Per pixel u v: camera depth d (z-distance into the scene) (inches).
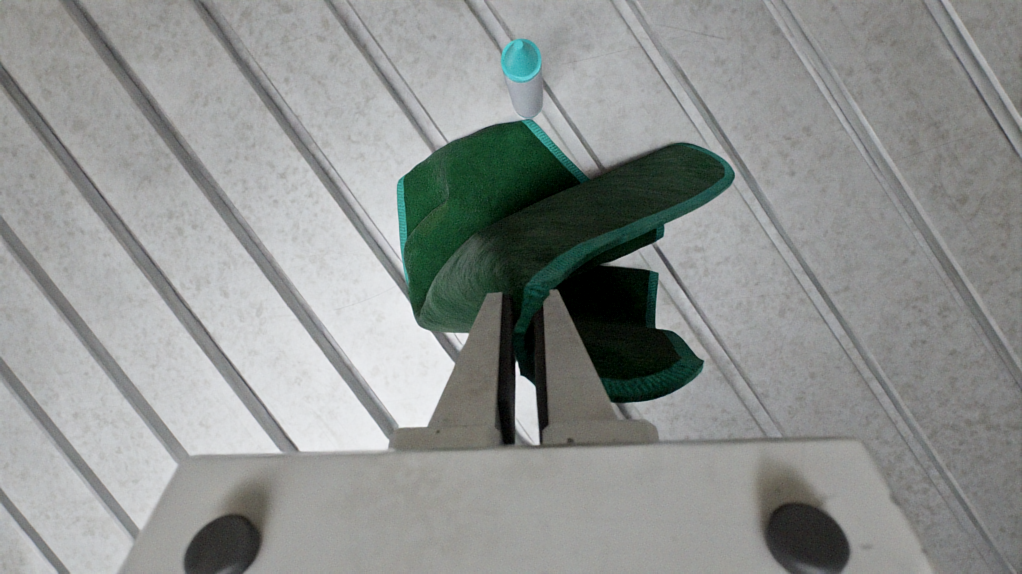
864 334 11.18
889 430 11.42
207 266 12.05
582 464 2.01
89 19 11.95
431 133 11.74
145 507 13.02
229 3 11.21
